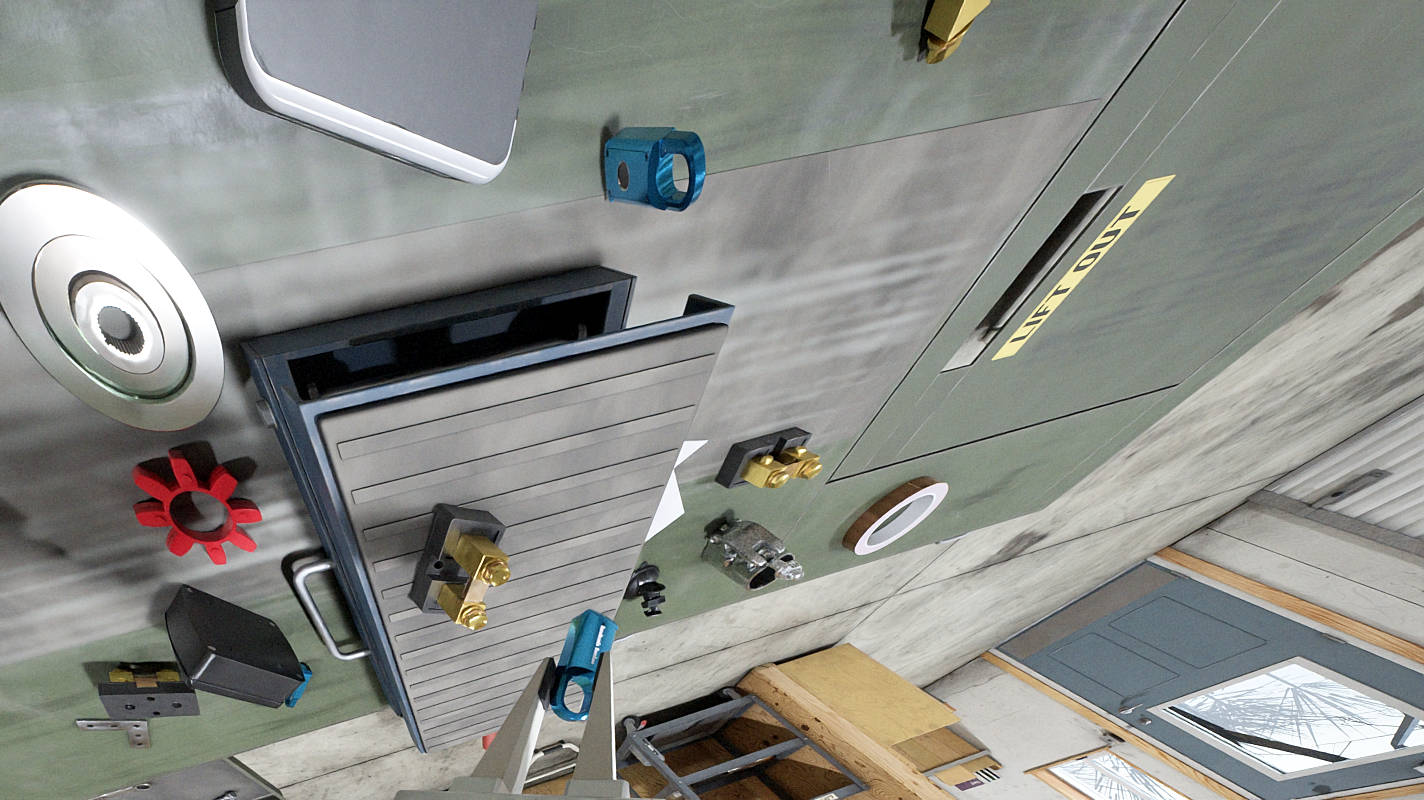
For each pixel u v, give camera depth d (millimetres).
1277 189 367
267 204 207
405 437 216
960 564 1918
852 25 217
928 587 2031
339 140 198
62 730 463
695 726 2432
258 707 534
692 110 224
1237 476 2053
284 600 409
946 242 319
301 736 1430
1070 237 795
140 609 369
